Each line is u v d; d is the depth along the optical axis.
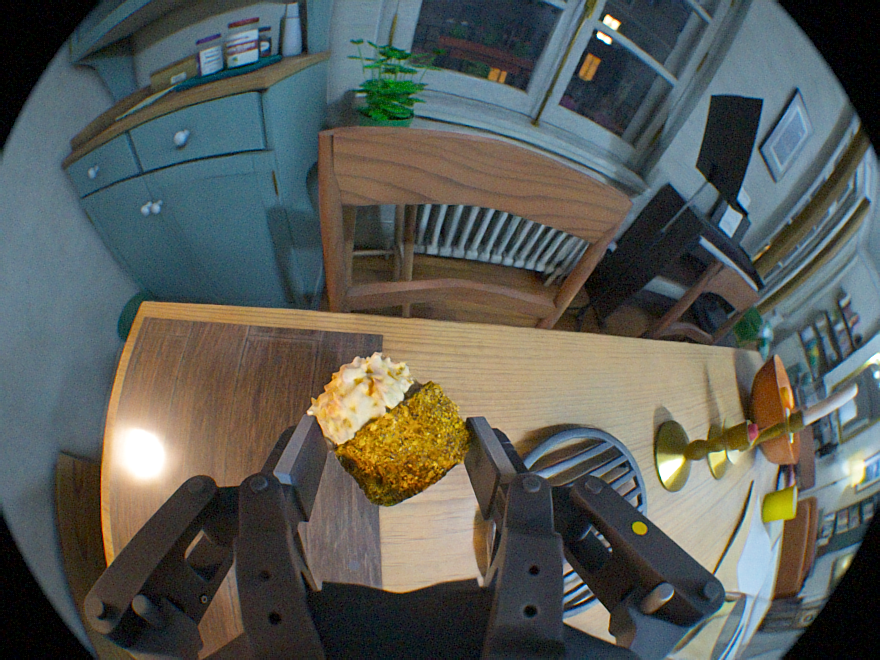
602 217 0.295
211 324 0.198
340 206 0.256
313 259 0.891
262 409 0.180
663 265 0.923
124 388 0.140
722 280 0.380
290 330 0.216
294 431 0.082
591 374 0.265
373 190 0.253
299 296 0.854
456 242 1.169
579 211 0.295
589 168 0.881
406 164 0.236
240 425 0.169
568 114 0.733
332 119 0.703
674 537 0.184
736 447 0.148
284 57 0.382
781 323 2.060
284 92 0.357
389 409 0.086
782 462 0.189
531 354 0.260
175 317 0.191
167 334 0.180
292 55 0.399
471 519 0.178
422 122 0.753
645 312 1.558
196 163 0.369
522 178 0.270
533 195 0.288
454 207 1.016
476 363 0.242
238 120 0.325
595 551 0.056
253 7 0.248
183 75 0.270
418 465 0.077
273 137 0.394
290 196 0.570
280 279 0.773
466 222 1.025
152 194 0.381
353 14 0.384
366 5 0.364
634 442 0.237
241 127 0.341
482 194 0.292
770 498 0.205
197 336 0.189
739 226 0.869
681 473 0.213
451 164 0.247
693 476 0.229
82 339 0.369
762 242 0.981
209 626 0.071
